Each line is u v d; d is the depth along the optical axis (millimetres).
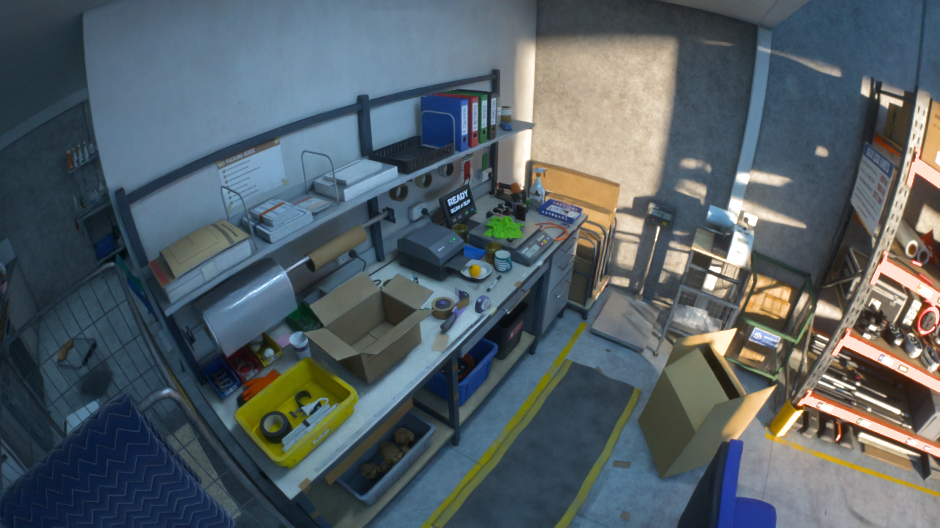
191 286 1030
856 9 1143
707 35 2038
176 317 1267
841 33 1340
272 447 1203
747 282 2697
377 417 1360
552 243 2326
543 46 2803
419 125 2129
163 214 1112
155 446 509
